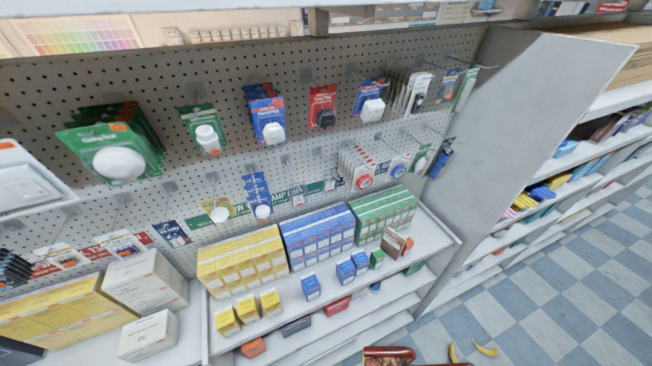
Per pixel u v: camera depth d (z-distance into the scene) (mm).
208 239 912
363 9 421
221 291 914
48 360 808
